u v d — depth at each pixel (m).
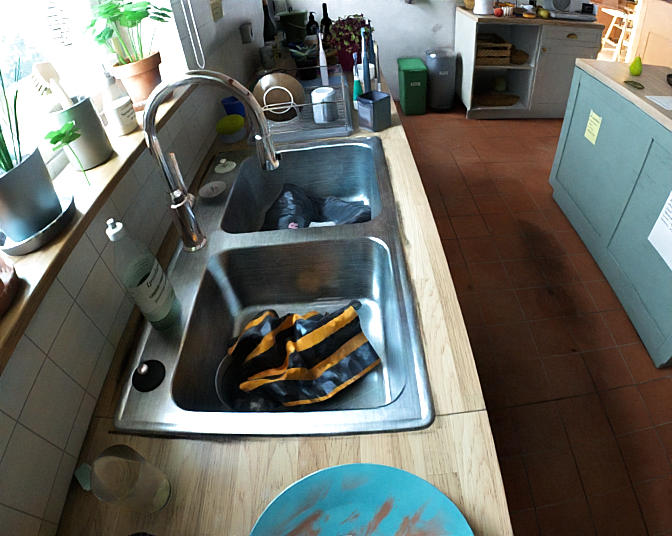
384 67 3.364
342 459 0.470
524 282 1.808
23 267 0.463
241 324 0.878
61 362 0.486
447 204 2.317
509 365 1.495
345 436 0.494
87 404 0.528
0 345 0.360
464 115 3.253
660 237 1.290
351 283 0.866
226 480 0.458
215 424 0.517
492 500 0.407
